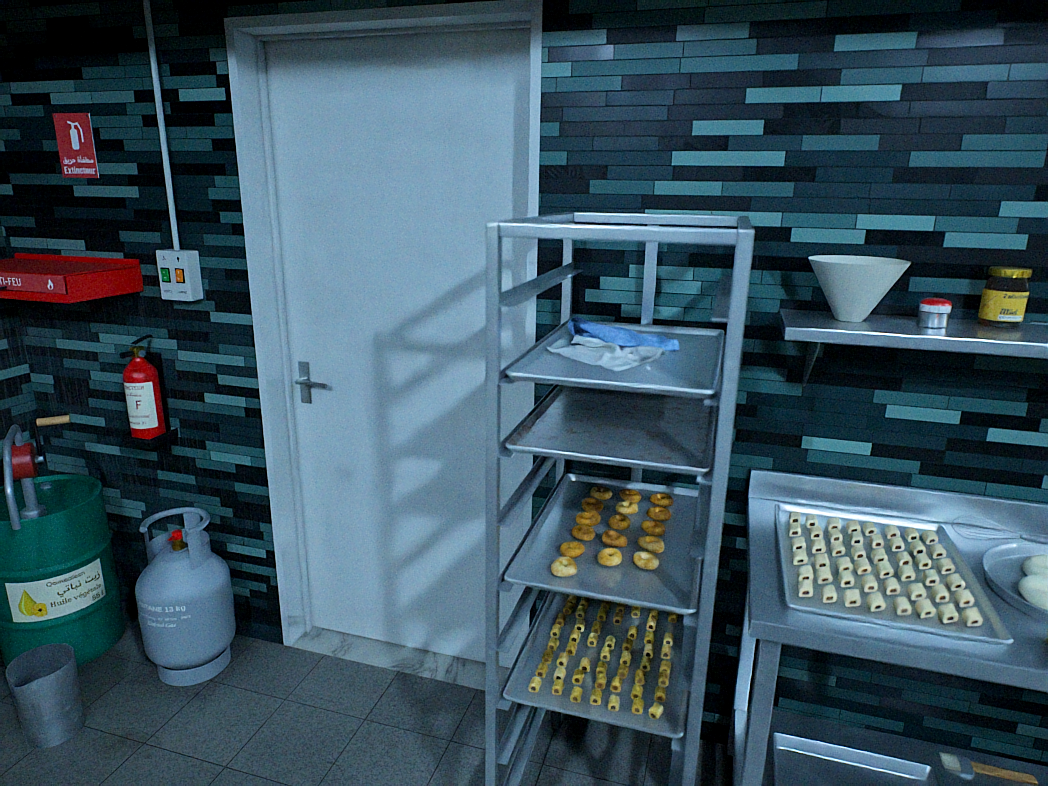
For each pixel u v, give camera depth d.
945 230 1.645
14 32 2.255
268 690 2.403
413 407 2.344
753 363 1.856
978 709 1.930
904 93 1.596
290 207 2.277
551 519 1.779
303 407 2.475
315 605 2.711
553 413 1.646
